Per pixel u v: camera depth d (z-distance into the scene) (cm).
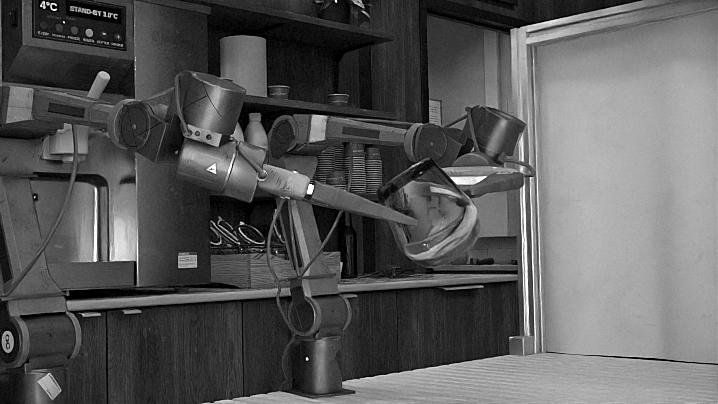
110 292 260.8
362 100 394.0
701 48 177.5
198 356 240.7
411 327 297.8
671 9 175.7
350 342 278.7
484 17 454.4
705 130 176.6
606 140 191.4
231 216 342.9
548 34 194.7
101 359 221.5
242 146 98.4
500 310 330.7
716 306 174.5
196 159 96.8
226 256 270.8
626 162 188.3
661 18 177.9
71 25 226.0
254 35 345.8
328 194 93.7
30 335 112.6
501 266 580.2
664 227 181.9
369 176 357.9
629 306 187.5
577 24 190.9
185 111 96.5
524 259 198.6
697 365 172.2
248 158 95.5
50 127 119.4
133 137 101.8
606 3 536.6
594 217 192.3
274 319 258.8
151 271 238.6
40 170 230.2
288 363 261.6
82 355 218.1
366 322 283.8
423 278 317.2
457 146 130.9
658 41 183.1
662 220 182.3
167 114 99.7
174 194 244.5
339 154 362.1
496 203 623.0
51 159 231.1
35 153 122.5
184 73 98.3
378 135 140.2
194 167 97.0
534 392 145.0
